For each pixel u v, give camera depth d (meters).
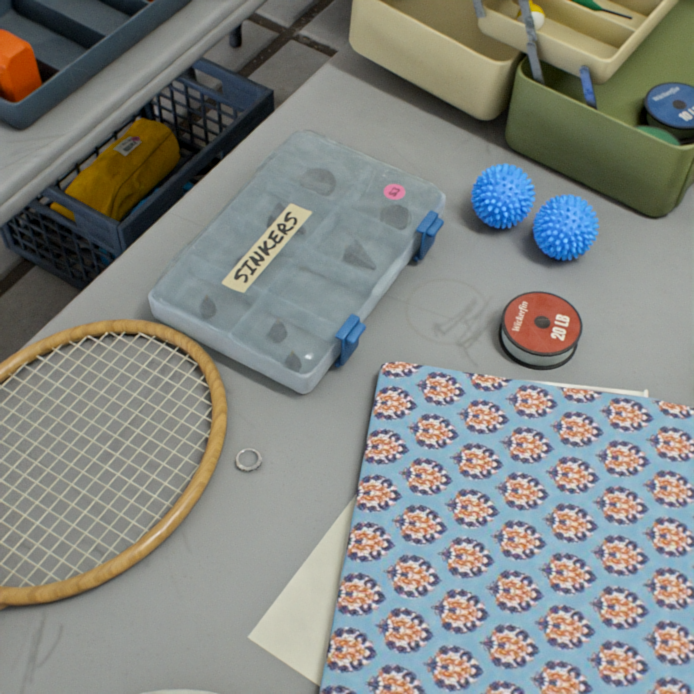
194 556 0.878
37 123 1.175
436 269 1.064
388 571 0.852
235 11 1.326
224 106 2.298
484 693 0.797
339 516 0.902
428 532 0.873
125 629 0.841
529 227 1.100
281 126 1.181
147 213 1.776
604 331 1.023
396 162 1.151
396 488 0.896
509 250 1.081
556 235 1.037
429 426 0.932
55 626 0.841
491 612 0.834
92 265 2.020
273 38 2.441
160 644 0.834
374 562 0.857
